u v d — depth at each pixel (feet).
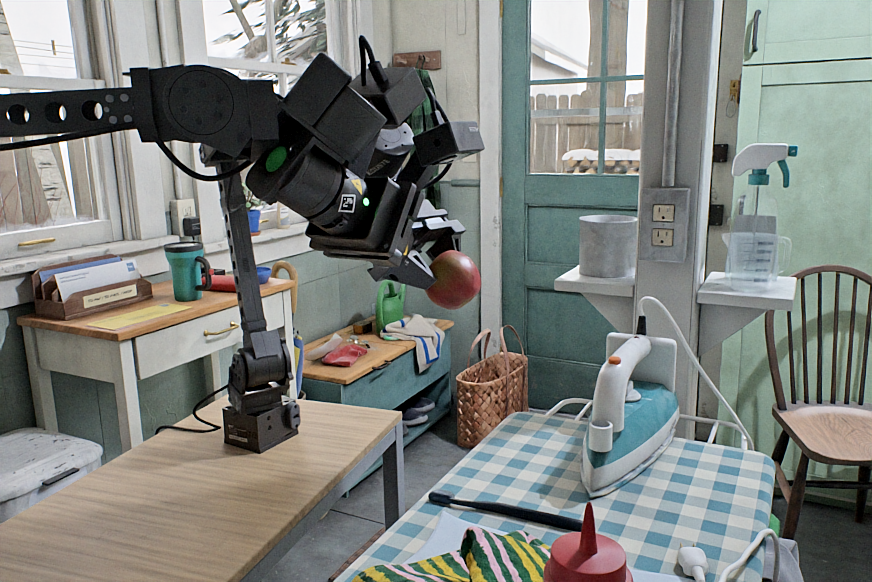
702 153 3.659
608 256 4.150
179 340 6.117
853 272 7.251
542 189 10.419
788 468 8.249
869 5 7.036
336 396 8.372
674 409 3.369
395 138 2.427
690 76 3.604
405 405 10.498
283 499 3.523
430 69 10.841
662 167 3.752
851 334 7.326
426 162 2.381
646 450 3.061
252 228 8.414
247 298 3.971
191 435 4.290
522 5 10.016
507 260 10.898
